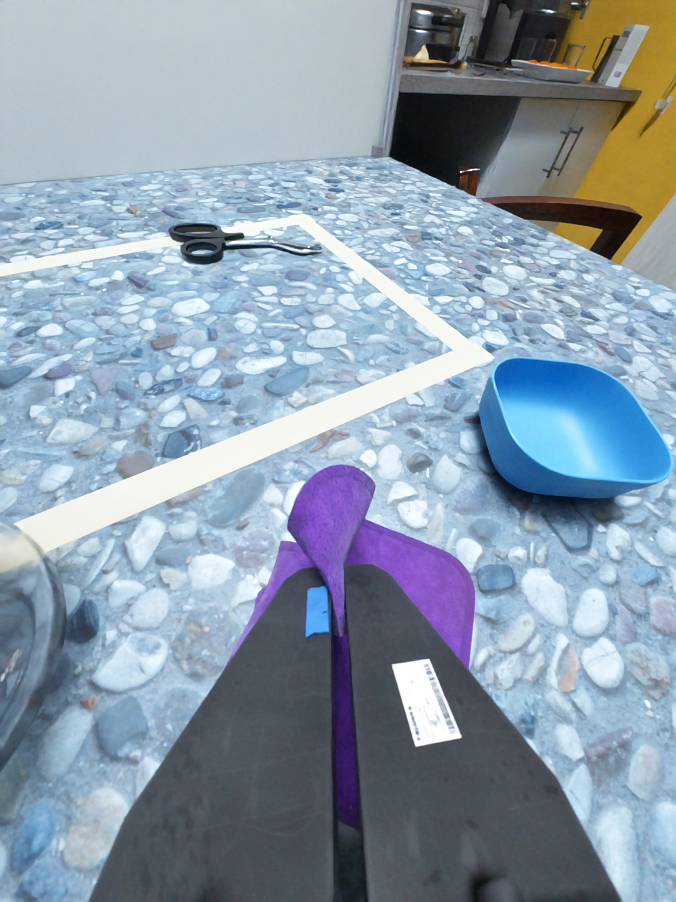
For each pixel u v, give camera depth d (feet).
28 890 0.321
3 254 1.050
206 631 0.471
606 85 4.177
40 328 0.843
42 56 1.218
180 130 1.587
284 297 1.028
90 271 1.029
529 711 0.445
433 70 2.954
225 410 0.727
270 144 1.835
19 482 0.584
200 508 0.584
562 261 1.386
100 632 0.459
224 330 0.901
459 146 4.284
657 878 0.361
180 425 0.691
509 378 0.736
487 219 1.623
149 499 0.585
